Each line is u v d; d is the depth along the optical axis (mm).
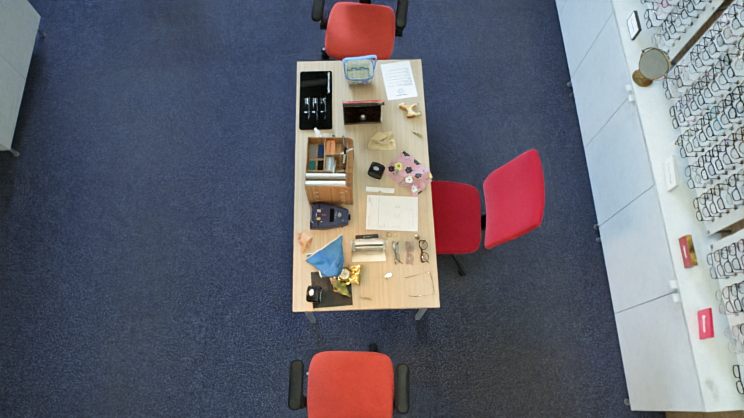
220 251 3755
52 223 3810
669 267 2834
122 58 4295
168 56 4306
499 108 4174
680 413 3248
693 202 2802
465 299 3660
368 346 3545
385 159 3208
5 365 3470
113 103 4152
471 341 3564
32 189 3898
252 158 4003
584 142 3876
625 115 3266
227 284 3676
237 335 3559
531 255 3771
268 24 4423
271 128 4091
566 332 3590
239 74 4253
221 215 3846
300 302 2910
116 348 3519
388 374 3004
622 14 3343
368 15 3791
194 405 3405
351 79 3262
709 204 2760
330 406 2939
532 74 4286
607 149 3518
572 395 3452
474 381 3476
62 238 3773
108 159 3988
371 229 3054
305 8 4483
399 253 3011
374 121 3271
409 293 2934
